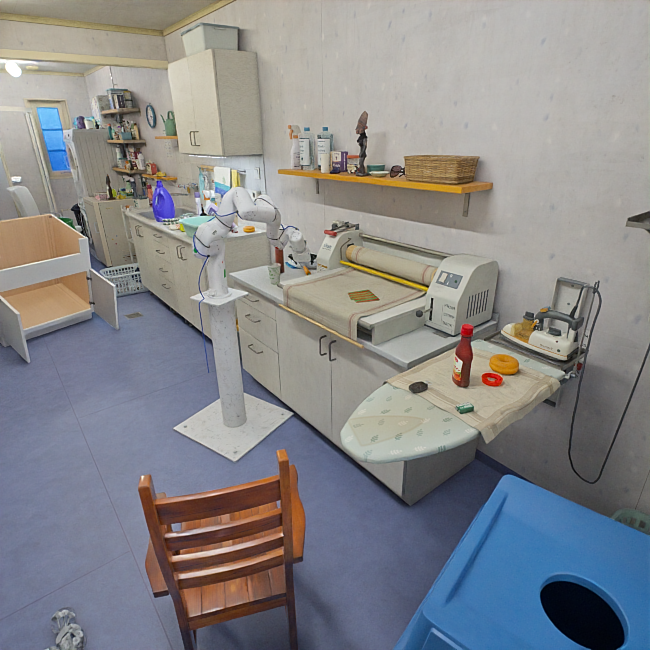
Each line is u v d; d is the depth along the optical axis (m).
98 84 6.094
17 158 6.373
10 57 3.394
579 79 1.483
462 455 2.191
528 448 2.031
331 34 2.338
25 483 2.201
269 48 2.798
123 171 5.351
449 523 1.926
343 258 2.443
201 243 2.061
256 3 2.784
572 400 1.800
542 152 1.640
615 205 1.495
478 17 1.698
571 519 0.924
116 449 2.425
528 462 2.051
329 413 2.250
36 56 3.486
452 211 2.023
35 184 6.601
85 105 6.677
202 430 2.545
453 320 1.802
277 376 2.626
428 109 1.983
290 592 1.301
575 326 1.468
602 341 1.645
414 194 2.174
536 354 1.576
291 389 2.523
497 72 1.695
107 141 5.567
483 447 2.246
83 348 3.589
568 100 1.526
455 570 0.826
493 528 0.933
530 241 1.766
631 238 1.483
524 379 1.401
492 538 0.910
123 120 5.193
